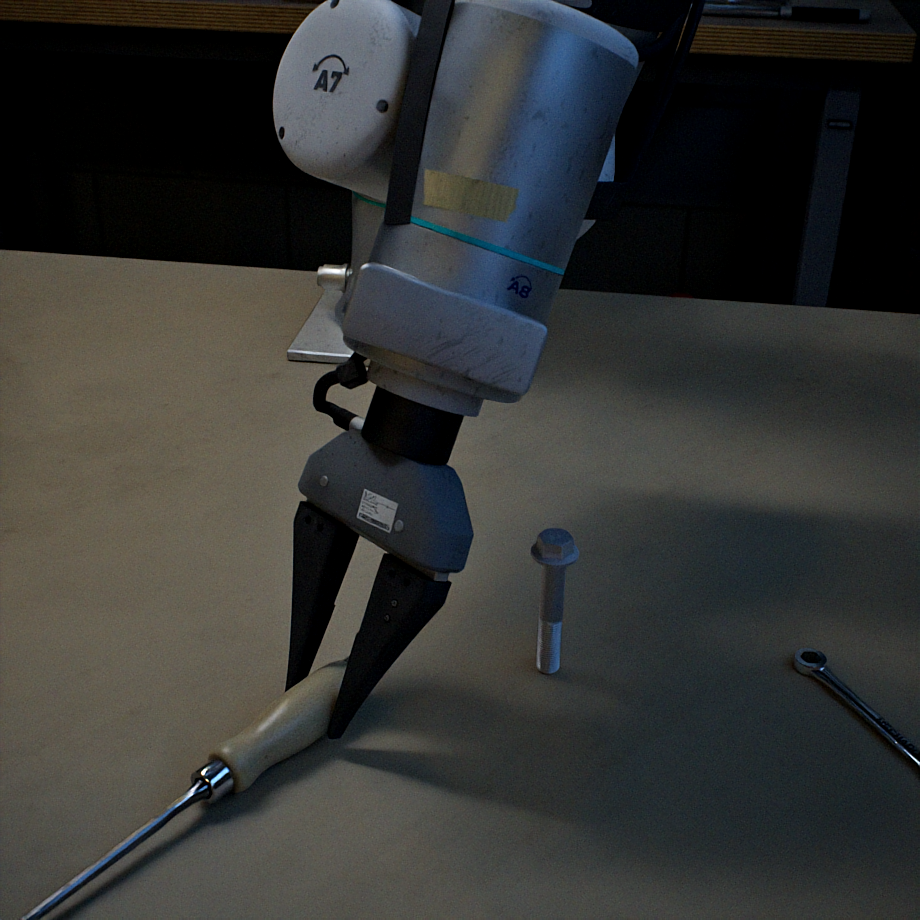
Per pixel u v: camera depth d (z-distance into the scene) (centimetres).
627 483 98.8
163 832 67.1
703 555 90.4
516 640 81.7
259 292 130.1
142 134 271.0
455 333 63.5
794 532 93.2
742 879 65.1
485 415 108.0
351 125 69.1
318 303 125.3
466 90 63.8
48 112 271.3
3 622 82.3
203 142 270.1
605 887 64.5
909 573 89.0
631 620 83.7
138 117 269.3
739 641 82.0
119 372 113.7
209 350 118.0
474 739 73.7
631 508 95.7
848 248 263.1
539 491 97.5
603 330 123.5
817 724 75.3
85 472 98.7
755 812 69.1
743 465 101.5
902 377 115.8
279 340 120.2
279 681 77.8
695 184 261.0
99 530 91.7
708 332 123.6
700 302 130.0
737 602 85.7
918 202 243.8
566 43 62.8
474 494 97.0
